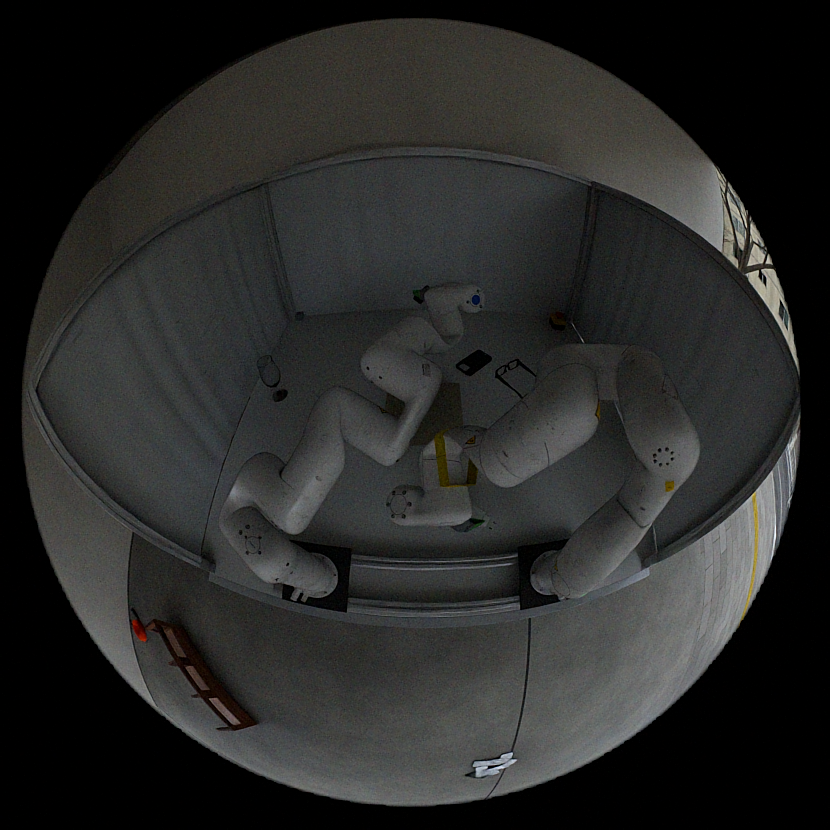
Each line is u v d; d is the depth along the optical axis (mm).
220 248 716
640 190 666
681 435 160
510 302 1334
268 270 1106
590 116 401
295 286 1284
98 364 283
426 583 635
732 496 256
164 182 583
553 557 524
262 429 960
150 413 505
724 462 323
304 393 1062
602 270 933
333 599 576
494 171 810
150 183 507
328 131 703
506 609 568
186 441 667
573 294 1196
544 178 785
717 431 368
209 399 794
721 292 266
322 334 1302
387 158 793
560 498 755
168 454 578
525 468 305
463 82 450
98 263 606
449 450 472
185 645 716
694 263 351
